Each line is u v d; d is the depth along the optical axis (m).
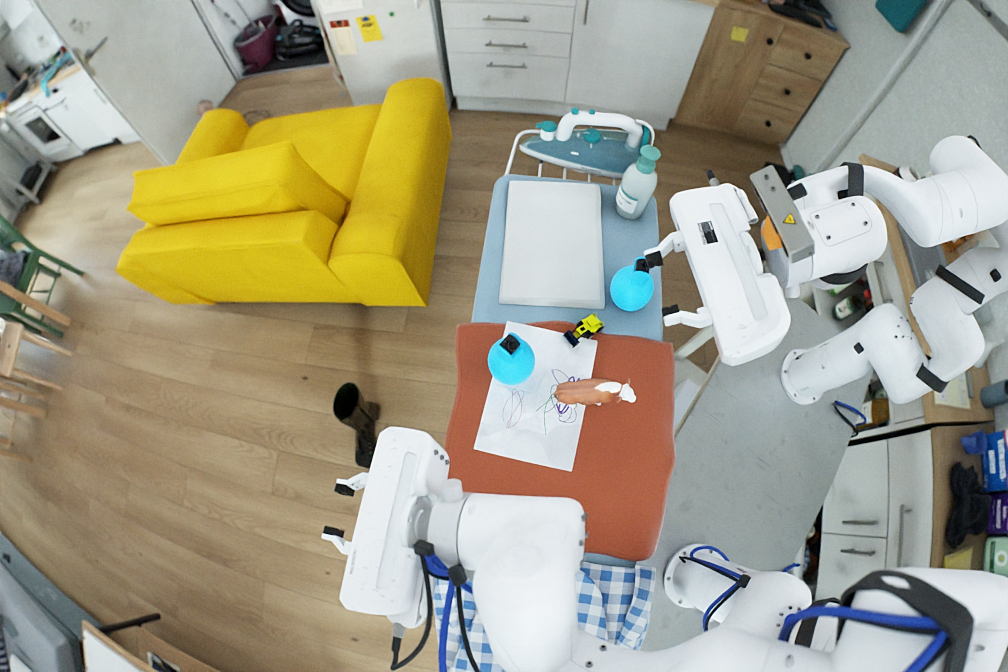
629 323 0.758
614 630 0.553
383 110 1.484
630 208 0.802
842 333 0.621
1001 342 0.663
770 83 1.699
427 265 1.536
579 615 0.567
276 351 1.673
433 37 1.626
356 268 1.187
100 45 1.163
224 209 1.037
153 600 1.224
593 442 0.682
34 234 2.023
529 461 0.671
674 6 1.360
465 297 1.760
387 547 0.352
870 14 1.119
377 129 1.442
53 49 1.595
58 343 1.674
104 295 1.788
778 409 0.758
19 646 0.634
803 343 0.808
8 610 0.695
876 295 0.997
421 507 0.381
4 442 1.333
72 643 0.809
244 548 1.365
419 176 1.385
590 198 0.830
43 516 1.282
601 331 0.752
